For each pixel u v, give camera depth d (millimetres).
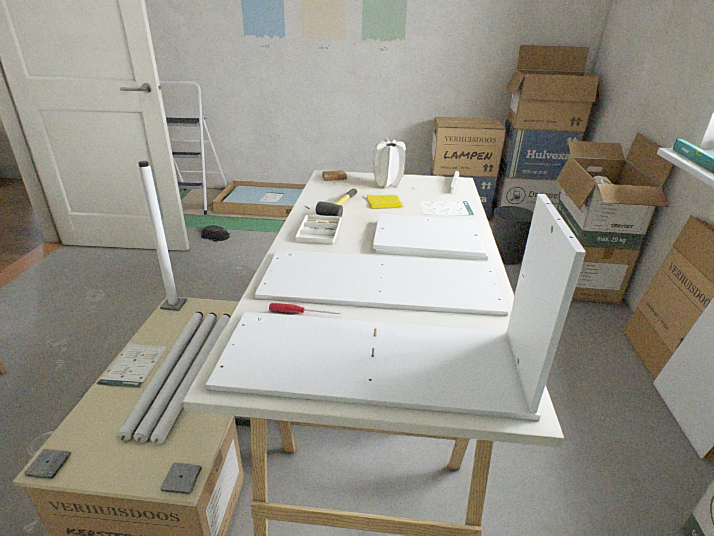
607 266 2563
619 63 2979
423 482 1661
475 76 3488
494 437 949
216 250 3168
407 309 1309
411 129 3733
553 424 958
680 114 2287
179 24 3530
